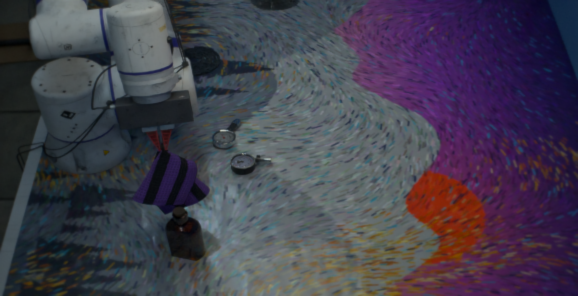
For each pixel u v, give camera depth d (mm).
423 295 1843
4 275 1897
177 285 1872
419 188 2066
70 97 1923
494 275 1877
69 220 2008
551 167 2108
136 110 1690
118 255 1933
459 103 2279
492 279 1869
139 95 1656
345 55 2428
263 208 2028
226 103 2292
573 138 2179
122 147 2126
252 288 1864
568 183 2068
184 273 1895
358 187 2071
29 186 2091
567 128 2206
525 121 2227
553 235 1954
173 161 1775
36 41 1688
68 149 2069
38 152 2175
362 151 2157
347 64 2400
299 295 1849
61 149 2079
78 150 2068
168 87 1668
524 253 1919
